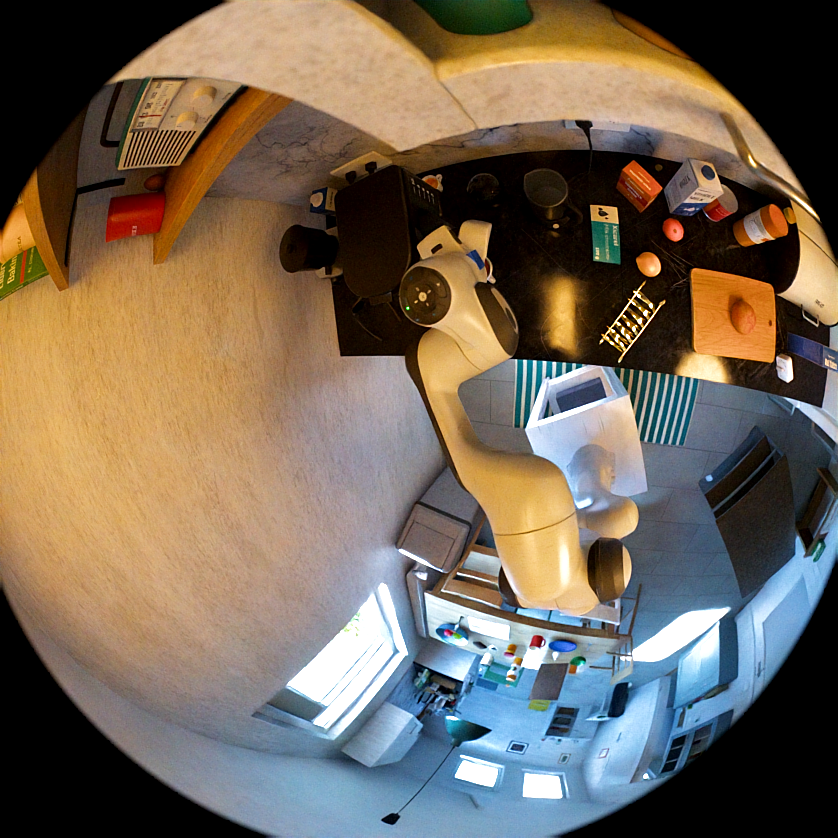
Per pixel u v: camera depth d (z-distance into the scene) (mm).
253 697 637
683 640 1262
